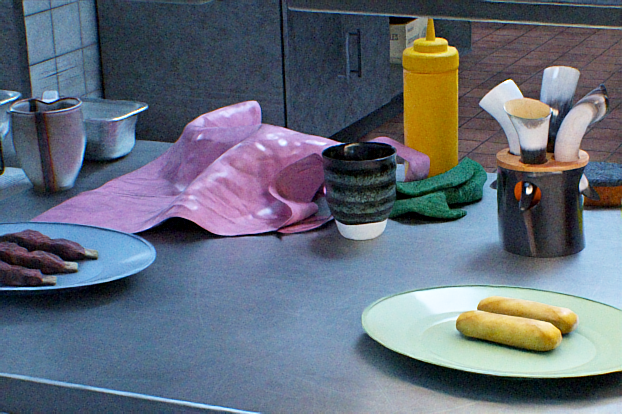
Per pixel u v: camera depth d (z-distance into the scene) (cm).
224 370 136.7
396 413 127.8
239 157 177.0
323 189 184.4
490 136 563.7
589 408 128.2
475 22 775.6
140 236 172.7
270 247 168.5
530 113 162.7
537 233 163.5
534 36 739.6
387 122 585.2
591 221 175.8
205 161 184.7
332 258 164.8
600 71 664.8
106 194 184.2
